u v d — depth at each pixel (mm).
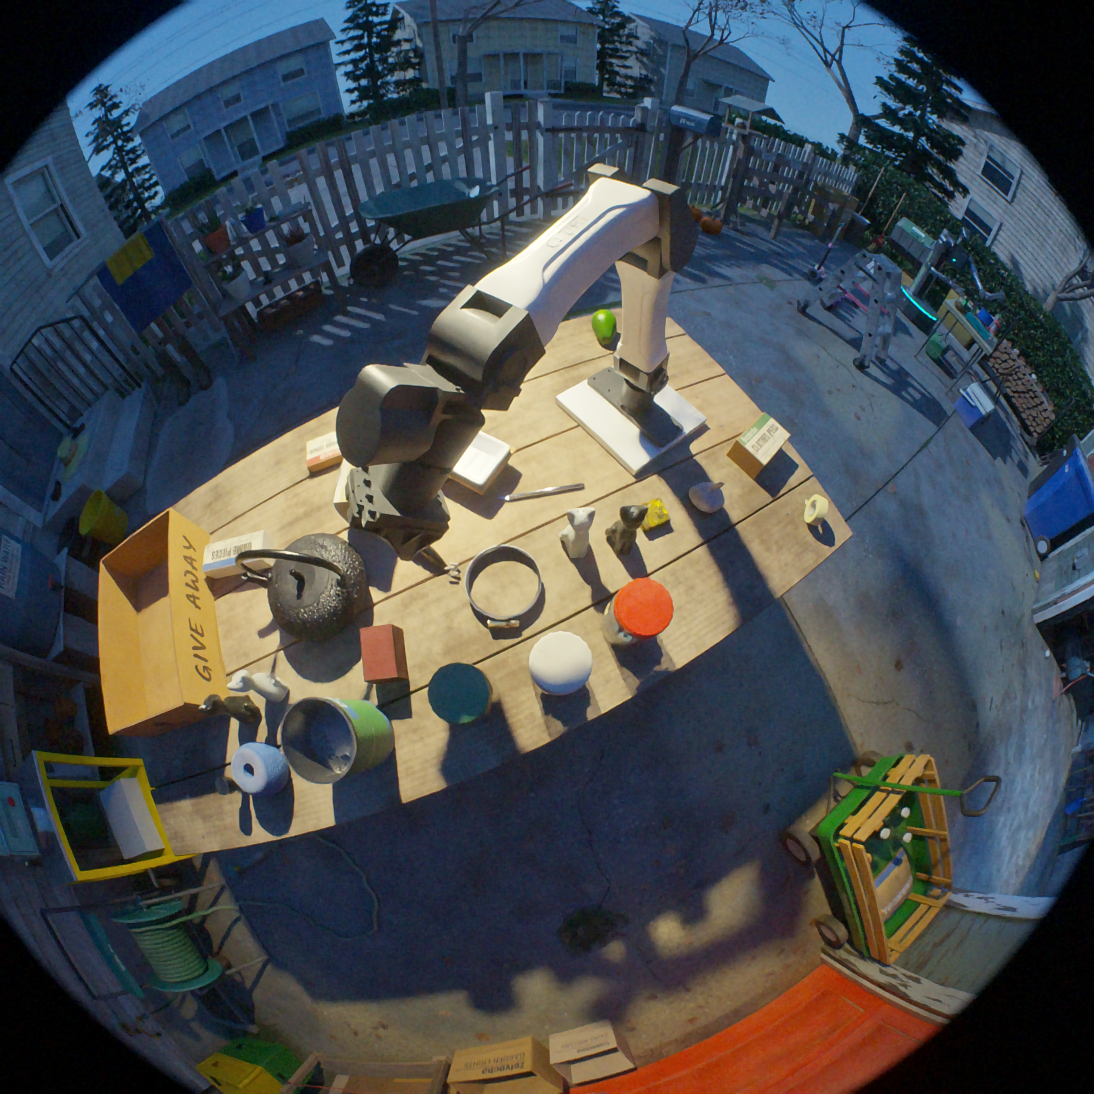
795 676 1237
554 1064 491
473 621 566
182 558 523
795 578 573
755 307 2110
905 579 1351
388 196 1852
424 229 1844
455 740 501
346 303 2180
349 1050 534
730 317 2039
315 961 799
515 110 1617
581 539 550
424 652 549
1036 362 1371
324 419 727
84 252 1342
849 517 1486
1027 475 1635
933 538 1425
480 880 1011
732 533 608
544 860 1040
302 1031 551
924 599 1302
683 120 1716
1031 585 1223
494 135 1815
